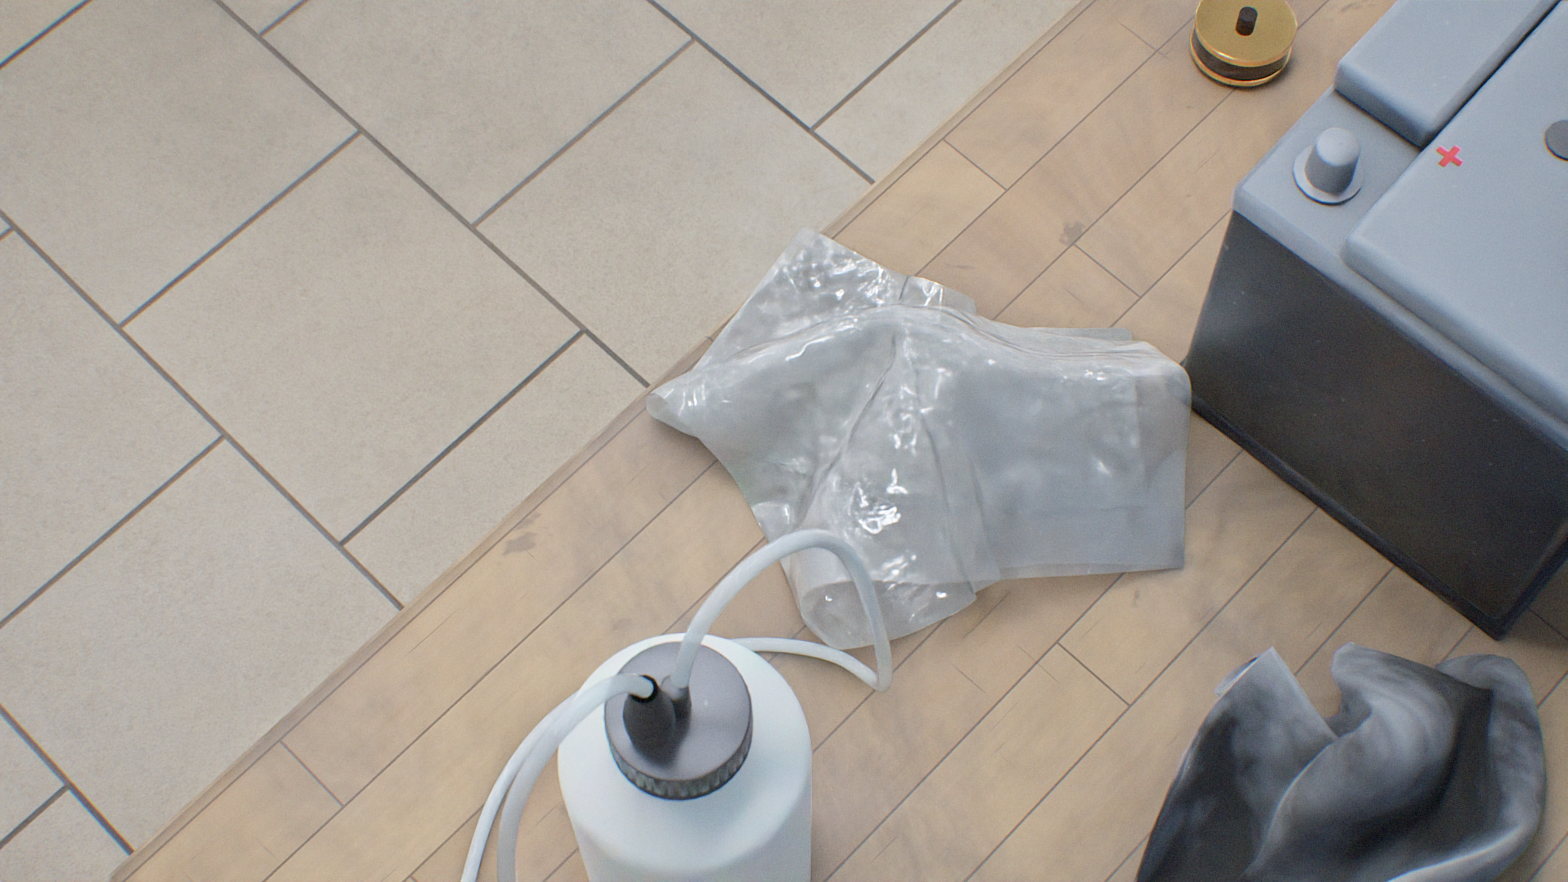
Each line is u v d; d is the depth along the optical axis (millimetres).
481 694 973
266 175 2035
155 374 1949
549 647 982
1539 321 832
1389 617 986
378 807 951
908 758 960
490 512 1891
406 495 1898
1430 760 901
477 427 1926
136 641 1843
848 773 957
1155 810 949
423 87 2075
